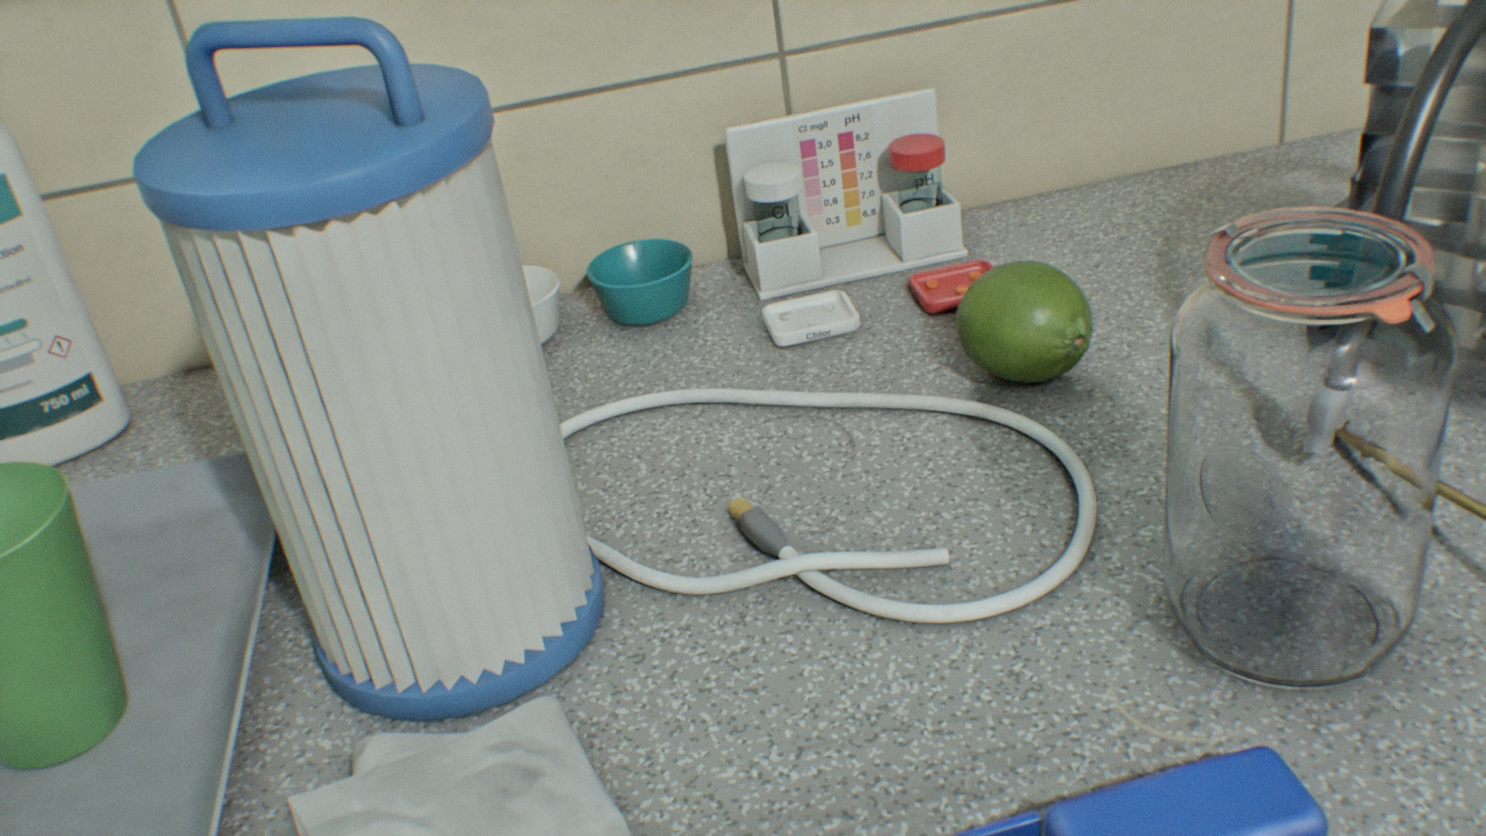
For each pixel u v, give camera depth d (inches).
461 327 20.34
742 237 34.70
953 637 22.88
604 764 21.50
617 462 28.55
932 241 33.97
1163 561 23.80
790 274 33.64
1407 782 19.27
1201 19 35.60
